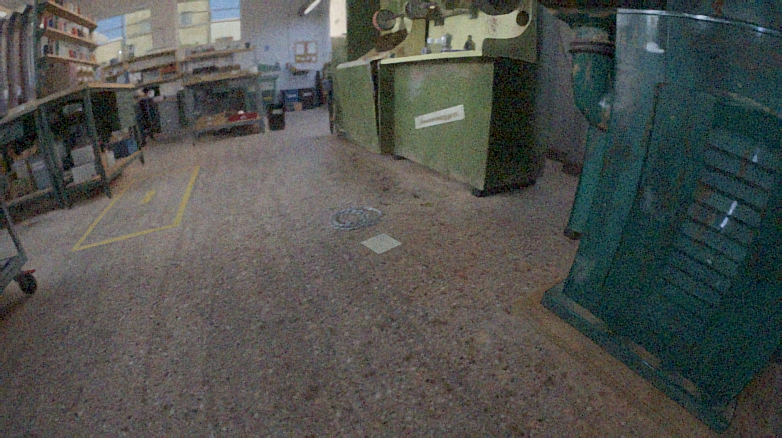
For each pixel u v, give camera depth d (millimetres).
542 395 513
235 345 655
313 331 717
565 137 2160
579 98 677
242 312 767
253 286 877
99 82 1447
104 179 1595
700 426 293
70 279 805
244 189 1704
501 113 1316
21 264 632
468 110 1405
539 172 1648
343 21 2251
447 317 759
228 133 4023
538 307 729
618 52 432
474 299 820
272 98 6087
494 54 1138
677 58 328
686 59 313
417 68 1676
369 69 1842
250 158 2437
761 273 243
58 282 773
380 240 1139
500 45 1133
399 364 625
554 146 2280
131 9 4198
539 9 1173
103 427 360
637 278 500
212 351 628
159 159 2747
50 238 1100
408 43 1872
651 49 368
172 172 2185
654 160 428
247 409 496
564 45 1892
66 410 352
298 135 3396
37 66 986
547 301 712
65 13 1127
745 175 261
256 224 1273
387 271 958
